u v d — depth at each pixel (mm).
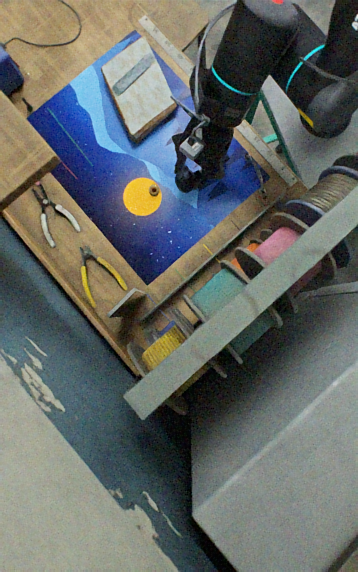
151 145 842
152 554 349
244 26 492
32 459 304
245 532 389
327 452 396
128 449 480
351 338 471
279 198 786
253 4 470
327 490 393
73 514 297
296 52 537
